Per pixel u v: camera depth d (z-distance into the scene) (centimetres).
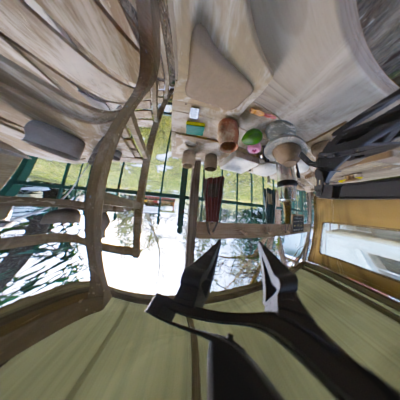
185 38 13.4
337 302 59.1
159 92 56.2
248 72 15.5
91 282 16.8
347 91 19.3
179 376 29.9
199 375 28.5
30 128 23.0
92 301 16.3
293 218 95.3
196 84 19.6
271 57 14.9
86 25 24.8
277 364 33.7
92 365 31.9
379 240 315.5
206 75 16.3
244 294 75.3
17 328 14.7
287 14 13.3
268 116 27.8
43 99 20.0
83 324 39.1
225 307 66.6
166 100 67.4
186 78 17.6
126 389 28.9
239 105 27.0
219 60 14.2
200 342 35.7
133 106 24.4
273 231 87.0
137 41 35.2
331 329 46.9
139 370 30.2
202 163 245.6
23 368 35.6
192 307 6.7
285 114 24.0
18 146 37.5
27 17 27.4
